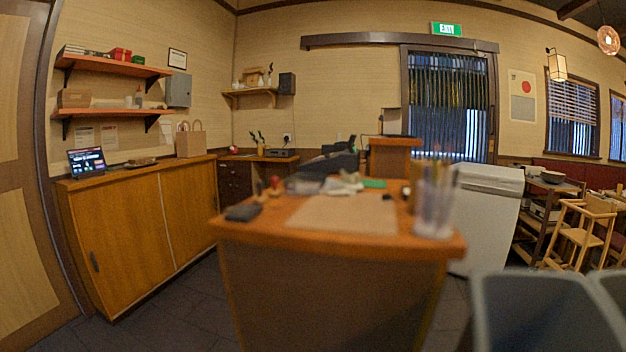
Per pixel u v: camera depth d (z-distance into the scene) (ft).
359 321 1.457
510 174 4.289
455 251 1.196
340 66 7.491
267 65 8.044
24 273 1.603
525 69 5.879
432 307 1.318
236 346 3.271
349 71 7.456
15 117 1.583
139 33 4.015
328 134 7.991
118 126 3.995
